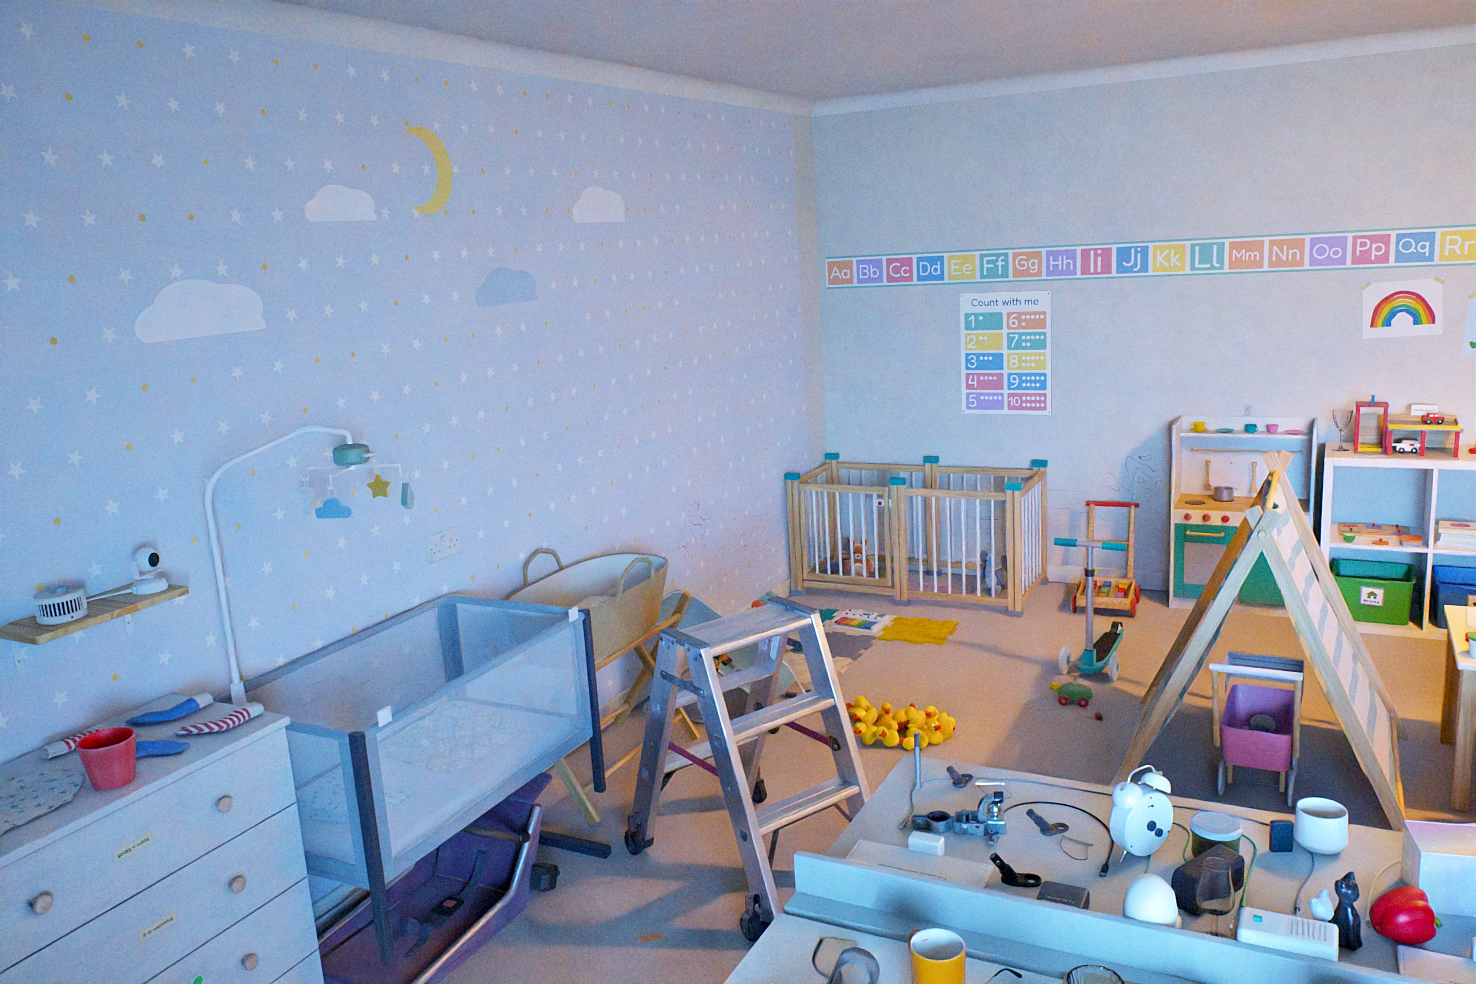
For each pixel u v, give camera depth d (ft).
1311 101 16.457
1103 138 17.822
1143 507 18.729
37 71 8.117
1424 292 16.320
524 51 12.682
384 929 8.896
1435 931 5.705
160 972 7.772
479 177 12.309
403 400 11.447
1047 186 18.352
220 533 9.622
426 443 11.764
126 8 8.676
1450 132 15.788
